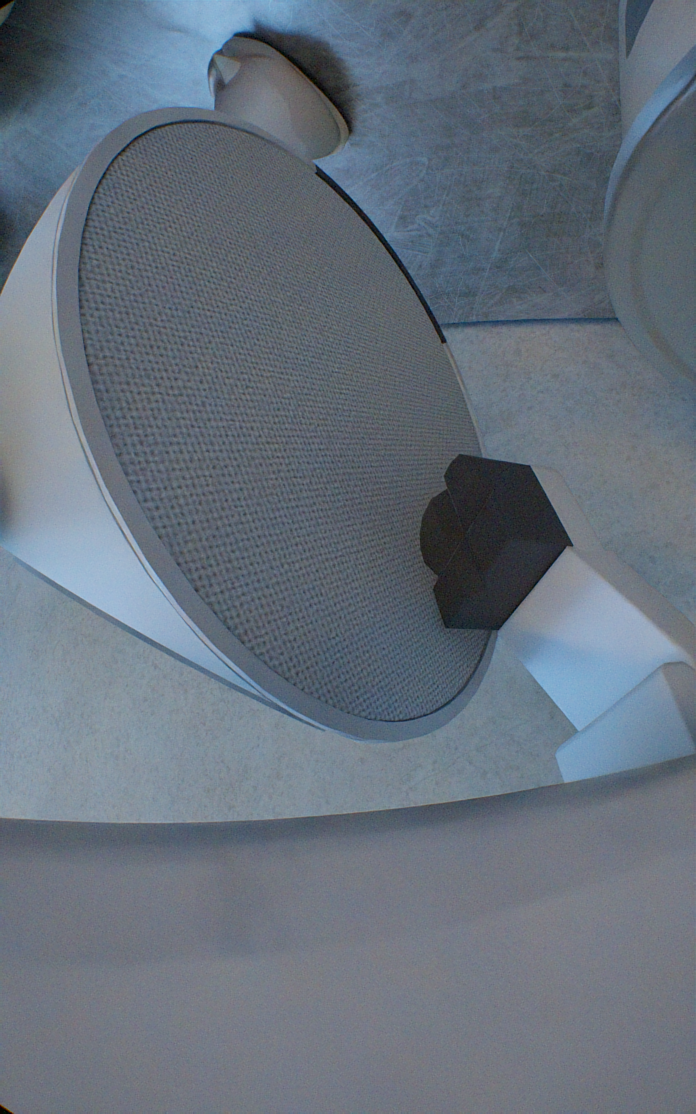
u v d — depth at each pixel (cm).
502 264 24.2
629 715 5.8
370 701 6.5
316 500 6.6
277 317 6.9
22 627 41.6
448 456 10.5
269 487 6.0
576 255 22.2
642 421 24.7
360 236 9.9
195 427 5.2
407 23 13.6
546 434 26.7
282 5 13.6
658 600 6.4
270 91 15.0
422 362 10.7
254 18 14.1
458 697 8.4
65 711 36.2
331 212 9.1
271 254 7.1
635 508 23.8
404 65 15.1
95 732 34.2
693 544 22.2
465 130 17.4
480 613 7.4
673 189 7.0
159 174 5.5
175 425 5.0
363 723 6.2
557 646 7.1
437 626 8.4
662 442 24.0
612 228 8.1
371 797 25.1
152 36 15.1
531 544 6.4
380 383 8.9
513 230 21.9
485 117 16.6
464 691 8.6
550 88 14.7
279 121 15.8
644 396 25.0
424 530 8.2
